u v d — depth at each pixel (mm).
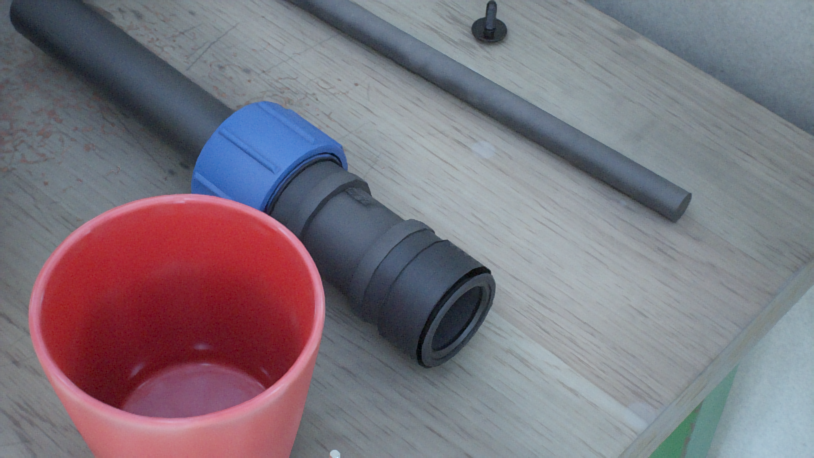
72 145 719
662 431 646
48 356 519
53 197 697
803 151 734
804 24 734
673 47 807
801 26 736
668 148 732
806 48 742
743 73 781
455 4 798
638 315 662
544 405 629
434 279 603
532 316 660
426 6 796
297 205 634
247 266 583
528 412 626
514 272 676
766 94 778
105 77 697
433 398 629
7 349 638
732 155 730
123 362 606
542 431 620
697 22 784
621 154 707
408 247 615
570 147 712
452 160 721
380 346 646
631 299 668
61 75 751
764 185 718
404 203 702
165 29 777
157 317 605
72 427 613
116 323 592
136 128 728
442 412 624
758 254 688
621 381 638
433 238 624
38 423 614
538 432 619
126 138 724
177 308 605
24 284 662
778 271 682
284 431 548
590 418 625
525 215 699
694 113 749
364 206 634
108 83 697
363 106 744
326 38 777
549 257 683
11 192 698
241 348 617
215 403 613
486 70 765
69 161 712
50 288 544
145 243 578
